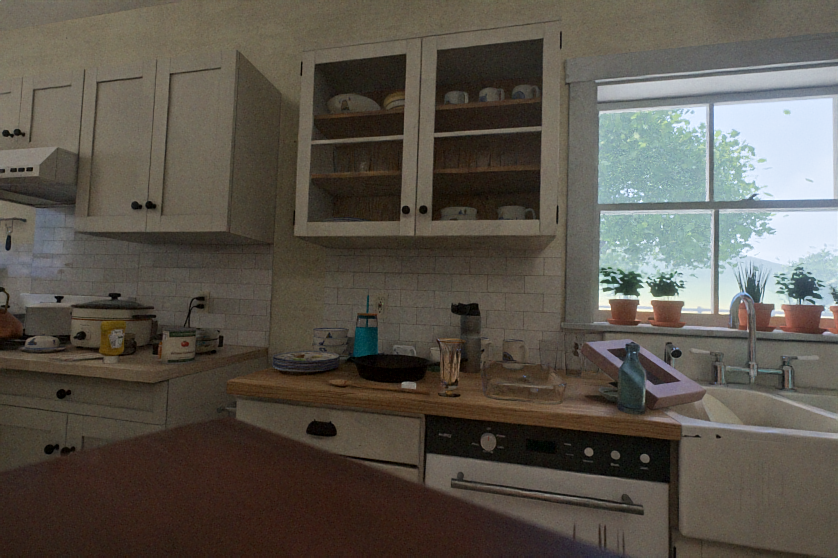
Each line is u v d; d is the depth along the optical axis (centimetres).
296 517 17.8
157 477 21.1
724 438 81.8
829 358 127.7
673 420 86.1
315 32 180.9
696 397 99.7
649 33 148.3
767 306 132.0
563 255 151.3
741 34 141.3
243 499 19.2
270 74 185.2
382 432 102.5
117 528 16.5
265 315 178.6
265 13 187.5
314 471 22.6
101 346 125.2
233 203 151.3
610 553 16.4
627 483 89.5
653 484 88.3
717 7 143.5
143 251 195.9
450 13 166.6
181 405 128.3
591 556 16.1
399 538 16.5
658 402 93.3
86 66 211.6
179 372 127.0
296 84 181.8
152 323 183.3
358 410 104.4
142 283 195.1
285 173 180.7
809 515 77.9
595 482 91.0
